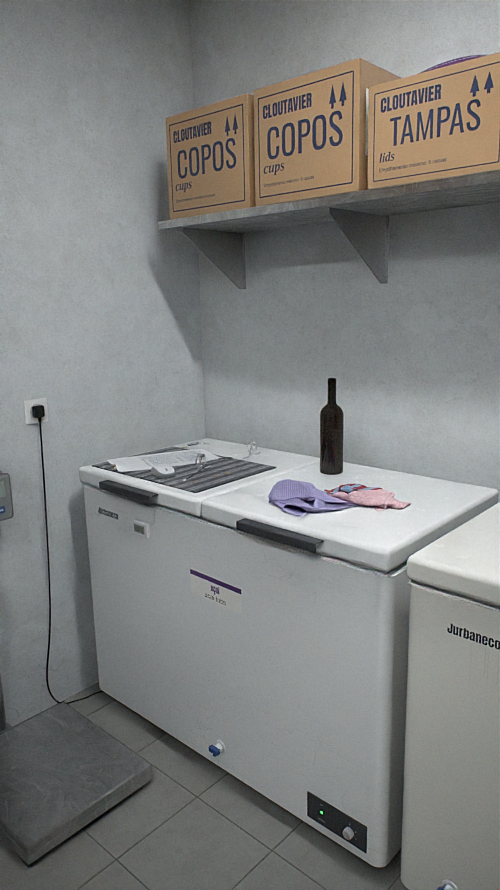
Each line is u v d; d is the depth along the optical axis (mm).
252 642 1811
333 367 2327
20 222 2102
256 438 2645
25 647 2318
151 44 2384
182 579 1977
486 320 1926
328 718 1664
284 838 1813
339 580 1560
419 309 2064
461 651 1369
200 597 1933
